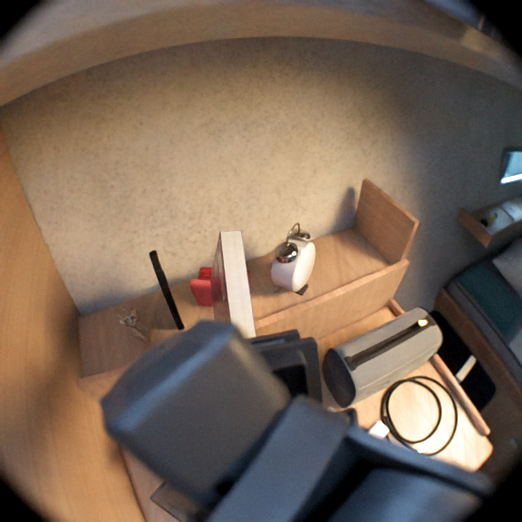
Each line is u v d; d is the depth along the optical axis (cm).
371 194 64.9
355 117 61.7
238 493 7.1
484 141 83.2
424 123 69.8
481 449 40.8
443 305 110.2
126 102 43.0
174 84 44.4
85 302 59.3
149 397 7.4
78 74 36.0
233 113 52.0
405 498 5.8
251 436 8.6
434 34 25.3
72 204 49.4
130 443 6.7
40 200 46.1
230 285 28.4
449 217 94.3
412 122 68.2
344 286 57.7
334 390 54.1
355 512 6.5
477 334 93.3
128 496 38.0
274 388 9.4
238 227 64.8
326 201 69.9
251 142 57.2
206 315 58.2
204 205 59.8
